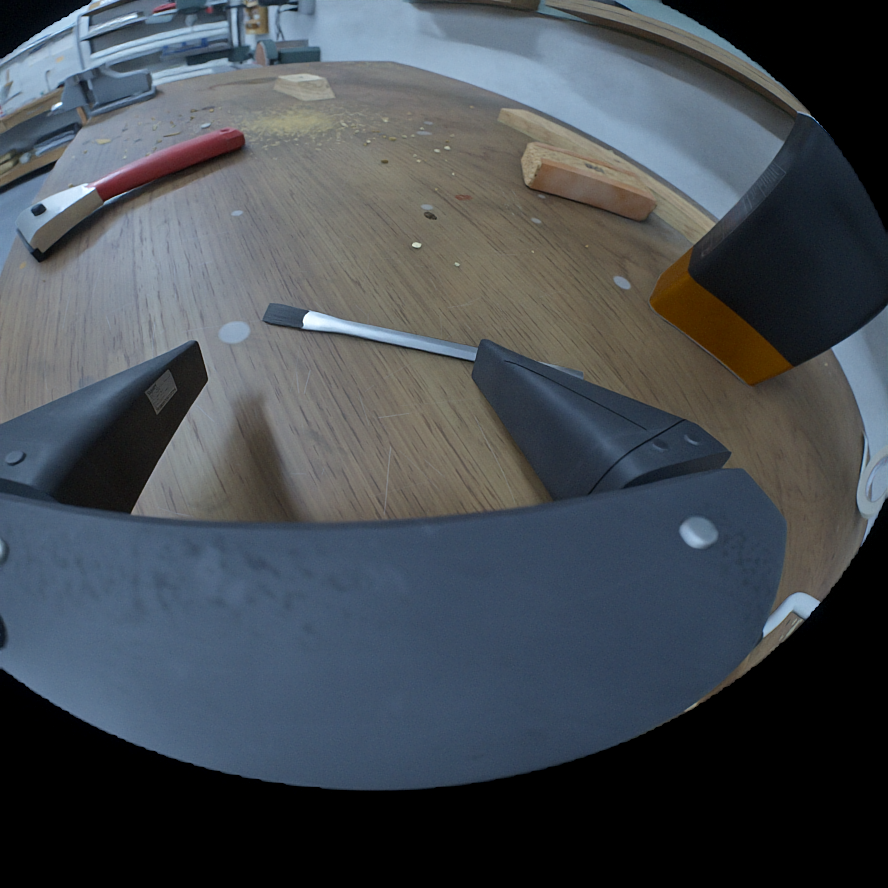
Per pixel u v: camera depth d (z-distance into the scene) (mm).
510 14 290
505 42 357
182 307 160
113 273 170
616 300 185
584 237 216
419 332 161
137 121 323
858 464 127
